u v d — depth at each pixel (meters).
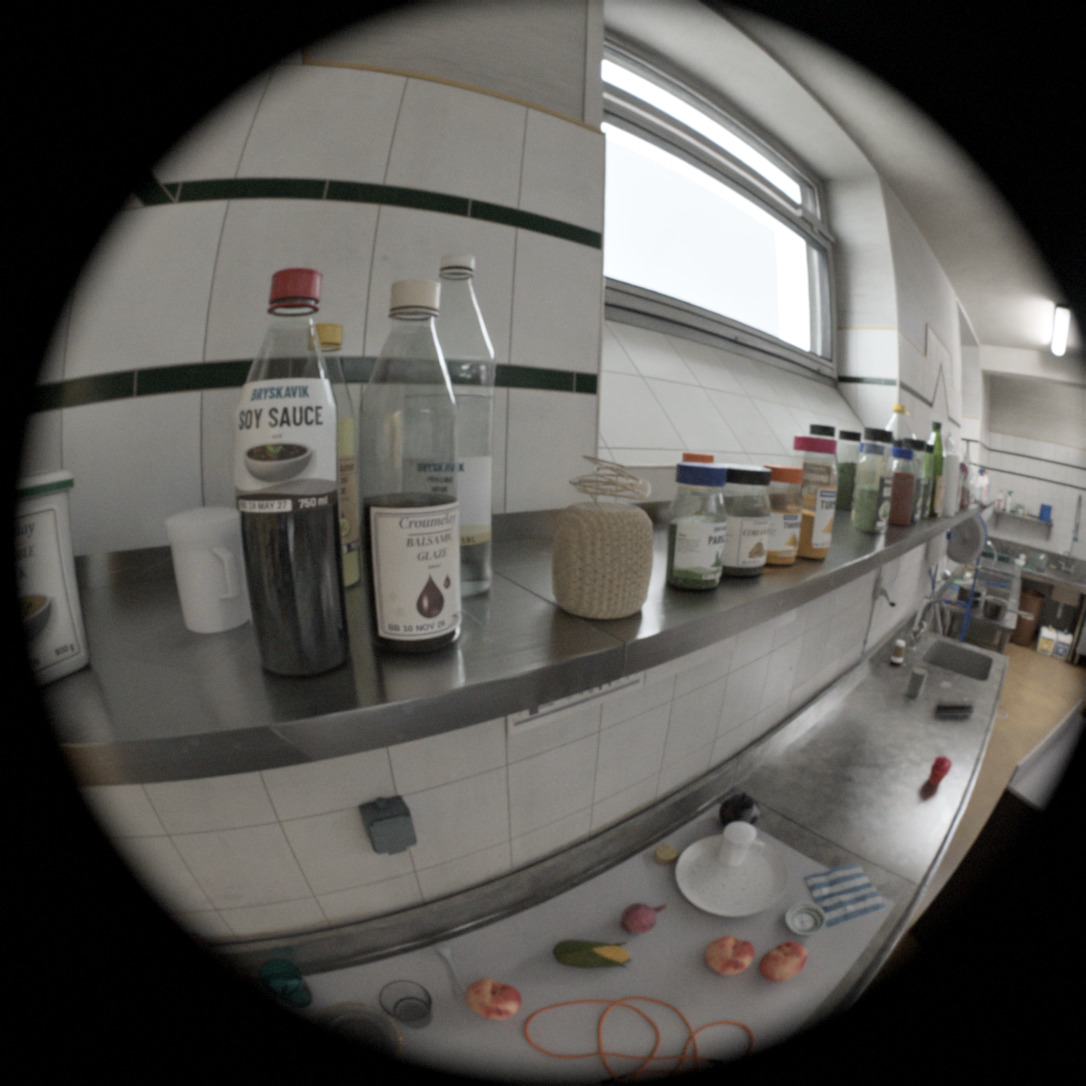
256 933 0.514
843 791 1.118
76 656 0.207
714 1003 0.536
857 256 1.588
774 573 0.569
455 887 0.757
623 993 0.584
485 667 0.323
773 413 1.242
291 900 0.558
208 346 0.408
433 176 0.506
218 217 0.366
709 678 1.065
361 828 0.625
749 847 0.897
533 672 0.326
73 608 0.207
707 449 0.948
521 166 0.571
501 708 0.316
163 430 0.396
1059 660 3.121
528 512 0.697
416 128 0.469
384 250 0.502
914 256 1.697
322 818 0.584
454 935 0.712
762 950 0.647
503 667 0.325
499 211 0.573
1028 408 3.742
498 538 0.677
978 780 1.939
